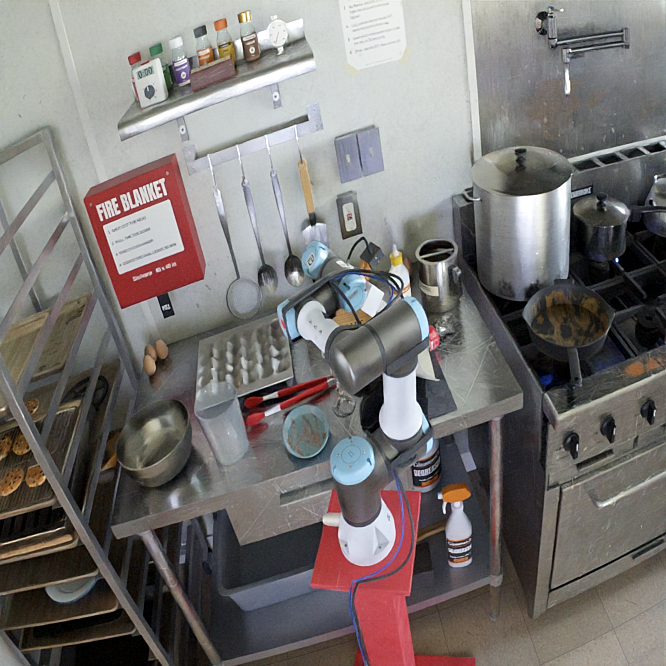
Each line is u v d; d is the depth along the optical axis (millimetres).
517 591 1892
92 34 1335
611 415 1279
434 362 1435
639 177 1720
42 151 1449
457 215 1712
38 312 1606
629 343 1327
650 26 1567
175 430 1448
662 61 1631
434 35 1509
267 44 1446
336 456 1037
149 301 1739
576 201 1725
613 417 1284
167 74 1358
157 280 1616
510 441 1601
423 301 1611
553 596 1620
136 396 1629
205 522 2233
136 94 1377
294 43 1422
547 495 1370
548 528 1439
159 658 1474
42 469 1096
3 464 1306
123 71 1402
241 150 1503
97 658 1619
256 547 1974
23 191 1488
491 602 1771
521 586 1902
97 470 1383
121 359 1817
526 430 1430
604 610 1740
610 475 1379
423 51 1527
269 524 1348
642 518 1518
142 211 1510
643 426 1327
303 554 1911
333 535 1170
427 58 1538
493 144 1693
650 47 1603
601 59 1606
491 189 1419
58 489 1129
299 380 1511
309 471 1283
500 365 1374
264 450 1347
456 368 1404
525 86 1618
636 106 1699
